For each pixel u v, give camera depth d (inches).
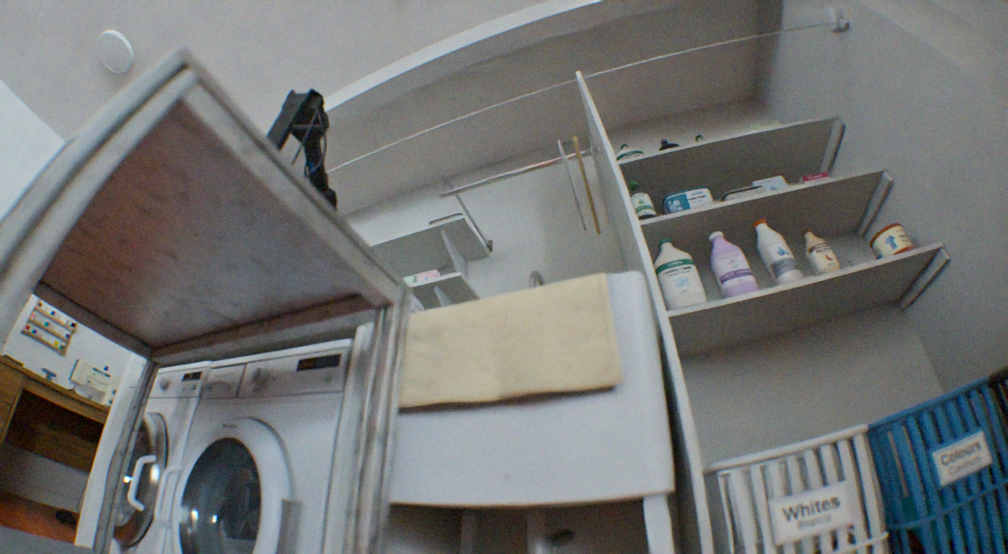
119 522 27.83
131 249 19.93
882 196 35.36
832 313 37.88
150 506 27.54
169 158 14.33
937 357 28.57
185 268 21.84
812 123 42.62
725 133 64.68
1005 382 17.09
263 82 65.95
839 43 34.74
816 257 34.17
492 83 69.64
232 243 19.79
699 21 55.72
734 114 66.50
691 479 20.70
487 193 80.85
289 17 55.51
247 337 27.34
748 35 56.13
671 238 46.90
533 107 74.09
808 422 35.02
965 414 13.58
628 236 40.27
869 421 31.21
